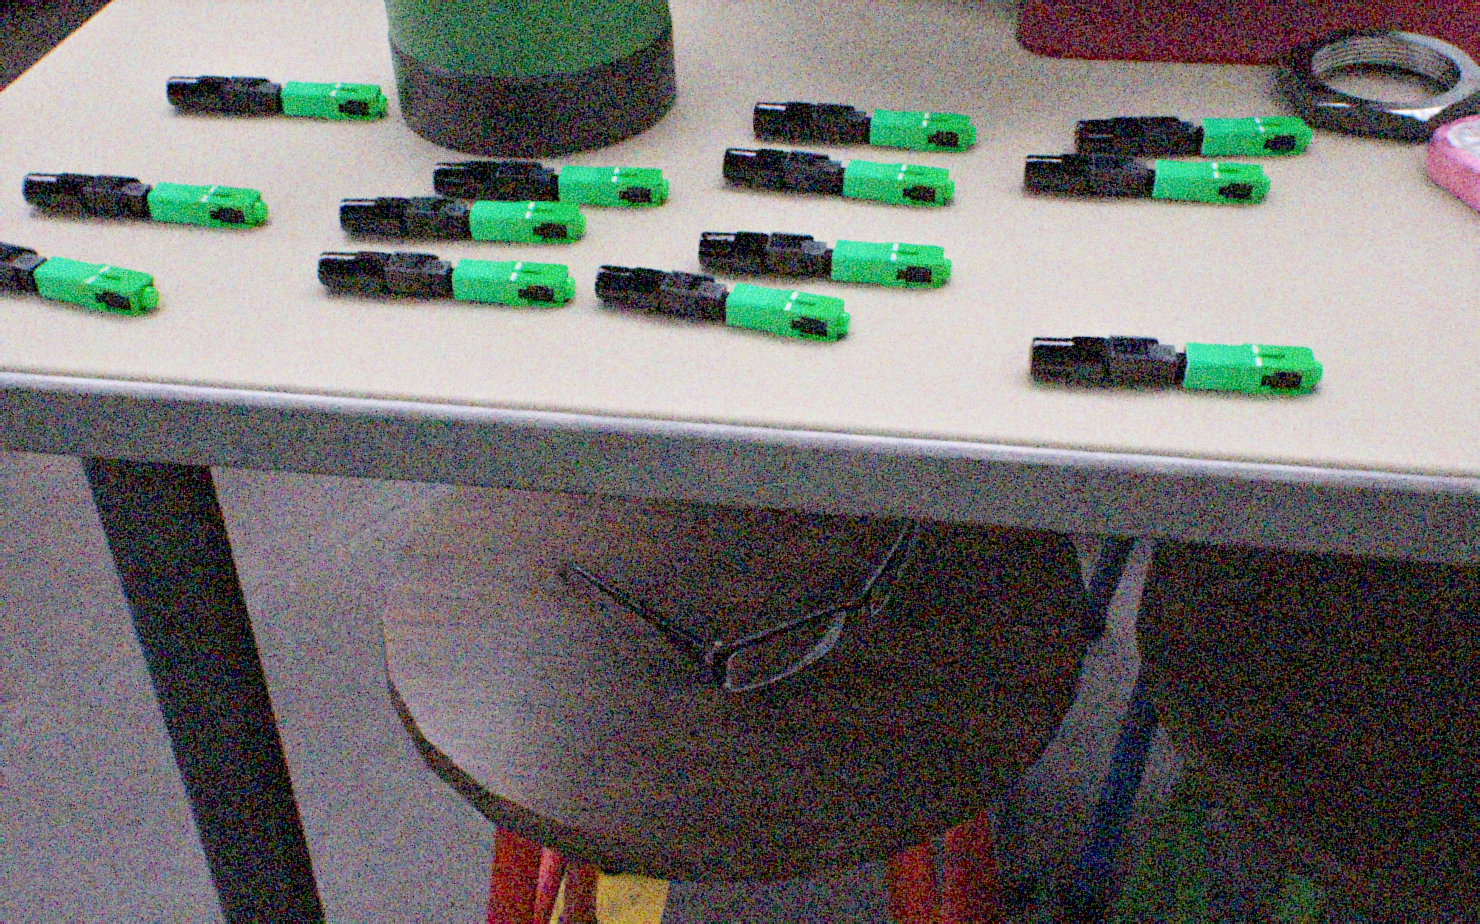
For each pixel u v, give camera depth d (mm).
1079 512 368
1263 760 678
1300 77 482
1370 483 352
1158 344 378
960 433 365
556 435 377
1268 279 413
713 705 707
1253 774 672
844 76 514
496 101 464
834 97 503
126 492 482
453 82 465
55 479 1601
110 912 1196
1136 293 409
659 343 396
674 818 658
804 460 371
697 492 381
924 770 676
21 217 450
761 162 452
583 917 1139
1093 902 1166
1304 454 356
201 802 559
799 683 717
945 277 413
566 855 667
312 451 391
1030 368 377
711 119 492
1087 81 507
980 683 715
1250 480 356
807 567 778
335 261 412
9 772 1305
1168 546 785
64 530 1540
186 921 1188
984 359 387
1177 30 529
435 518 813
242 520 1545
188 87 496
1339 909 1175
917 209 446
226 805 558
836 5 559
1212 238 429
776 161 452
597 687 717
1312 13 536
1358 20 530
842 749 686
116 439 398
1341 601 752
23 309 413
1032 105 495
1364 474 353
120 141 486
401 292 413
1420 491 352
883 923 1169
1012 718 698
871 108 496
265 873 580
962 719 698
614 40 465
